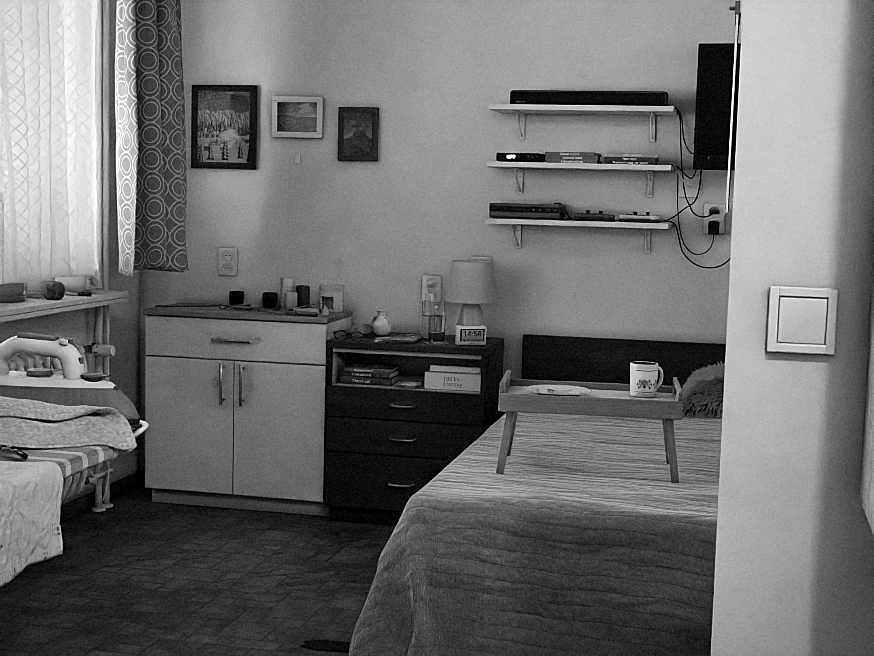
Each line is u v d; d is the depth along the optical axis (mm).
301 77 5464
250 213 5570
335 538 4985
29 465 1841
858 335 1639
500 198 5328
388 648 3383
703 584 3206
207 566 4574
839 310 1641
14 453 1889
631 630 3247
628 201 5215
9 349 2256
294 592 4306
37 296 4747
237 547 4825
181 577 4438
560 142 5252
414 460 5076
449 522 3377
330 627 3972
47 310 4566
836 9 1608
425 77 5348
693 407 4771
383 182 5429
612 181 5222
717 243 5155
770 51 1630
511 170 5307
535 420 4618
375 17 5370
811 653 1689
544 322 5336
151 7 4855
